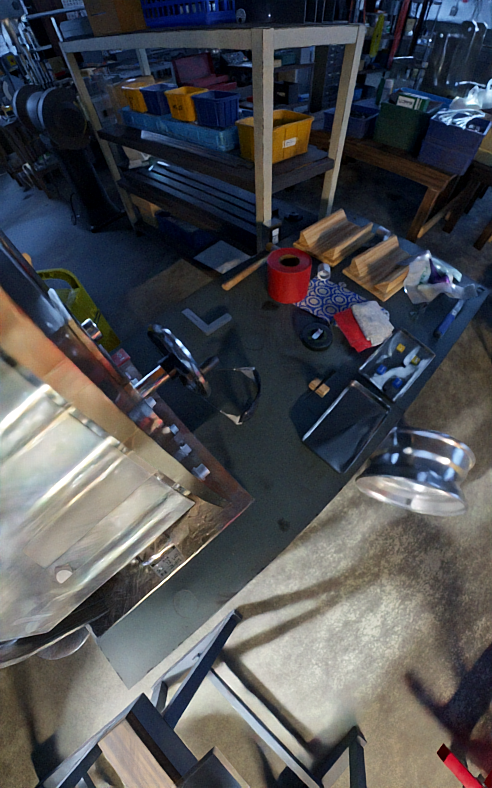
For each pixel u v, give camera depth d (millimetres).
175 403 790
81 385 148
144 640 533
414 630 981
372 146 1654
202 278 1885
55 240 2276
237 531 643
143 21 800
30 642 300
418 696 867
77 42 927
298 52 2506
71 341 192
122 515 462
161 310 1767
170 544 538
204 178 1519
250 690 912
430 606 1017
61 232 2333
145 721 491
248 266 996
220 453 726
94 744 730
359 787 626
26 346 113
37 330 113
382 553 1132
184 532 563
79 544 432
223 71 3422
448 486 822
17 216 2603
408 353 840
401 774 750
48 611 305
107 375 277
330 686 908
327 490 678
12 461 275
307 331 853
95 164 3065
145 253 2061
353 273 980
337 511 1225
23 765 767
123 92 1273
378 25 3088
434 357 836
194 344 874
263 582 1104
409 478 850
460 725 806
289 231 1298
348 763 749
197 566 608
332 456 711
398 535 1161
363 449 718
